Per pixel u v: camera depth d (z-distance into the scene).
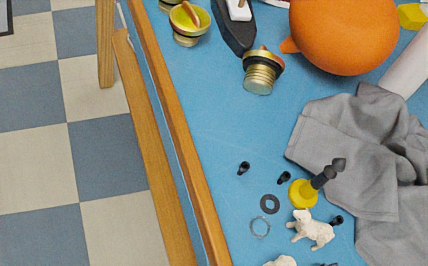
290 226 0.323
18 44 1.481
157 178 0.878
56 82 1.374
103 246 1.043
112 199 1.125
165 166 0.896
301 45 0.396
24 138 1.239
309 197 0.328
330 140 0.369
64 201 1.119
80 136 1.247
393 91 0.398
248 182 0.354
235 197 0.346
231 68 0.436
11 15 1.575
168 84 0.390
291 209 0.337
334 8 0.350
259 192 0.348
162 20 0.480
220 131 0.387
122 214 1.099
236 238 0.323
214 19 0.484
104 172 1.175
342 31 0.341
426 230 0.314
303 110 0.401
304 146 0.371
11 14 1.578
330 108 0.394
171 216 0.825
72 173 1.172
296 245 0.317
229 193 0.348
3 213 1.092
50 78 1.384
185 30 0.419
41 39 1.497
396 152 0.353
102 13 1.048
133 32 0.486
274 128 0.390
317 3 0.358
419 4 0.507
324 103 0.397
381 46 0.333
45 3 1.625
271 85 0.389
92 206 1.111
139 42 0.460
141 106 0.993
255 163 0.366
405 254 0.296
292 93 0.417
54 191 1.137
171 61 0.440
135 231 1.070
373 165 0.332
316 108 0.397
